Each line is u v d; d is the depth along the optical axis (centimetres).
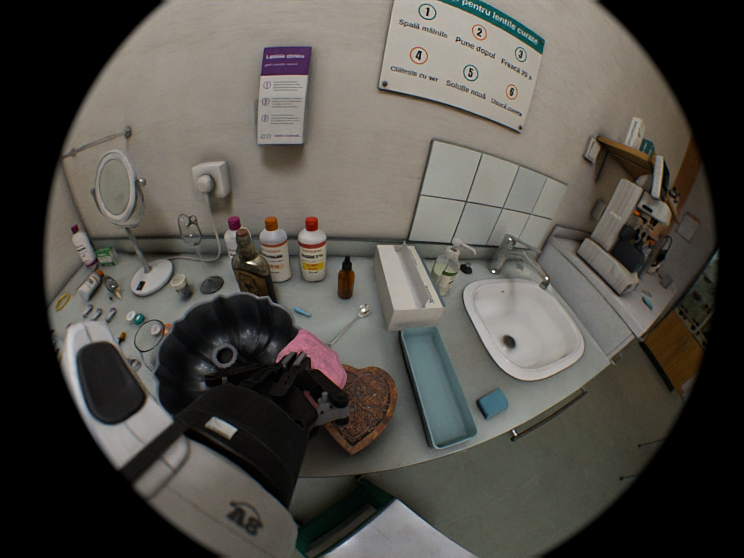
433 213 60.0
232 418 6.8
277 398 11.7
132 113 24.5
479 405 33.1
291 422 9.3
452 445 24.8
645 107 37.3
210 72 27.3
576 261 62.7
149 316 32.9
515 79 37.4
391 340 43.7
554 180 58.1
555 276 72.9
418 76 36.8
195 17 17.3
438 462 72.6
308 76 32.7
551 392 35.0
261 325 37.4
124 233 42.1
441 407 32.7
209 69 26.8
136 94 22.2
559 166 55.8
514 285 66.3
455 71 36.3
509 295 68.5
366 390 30.0
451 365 36.9
